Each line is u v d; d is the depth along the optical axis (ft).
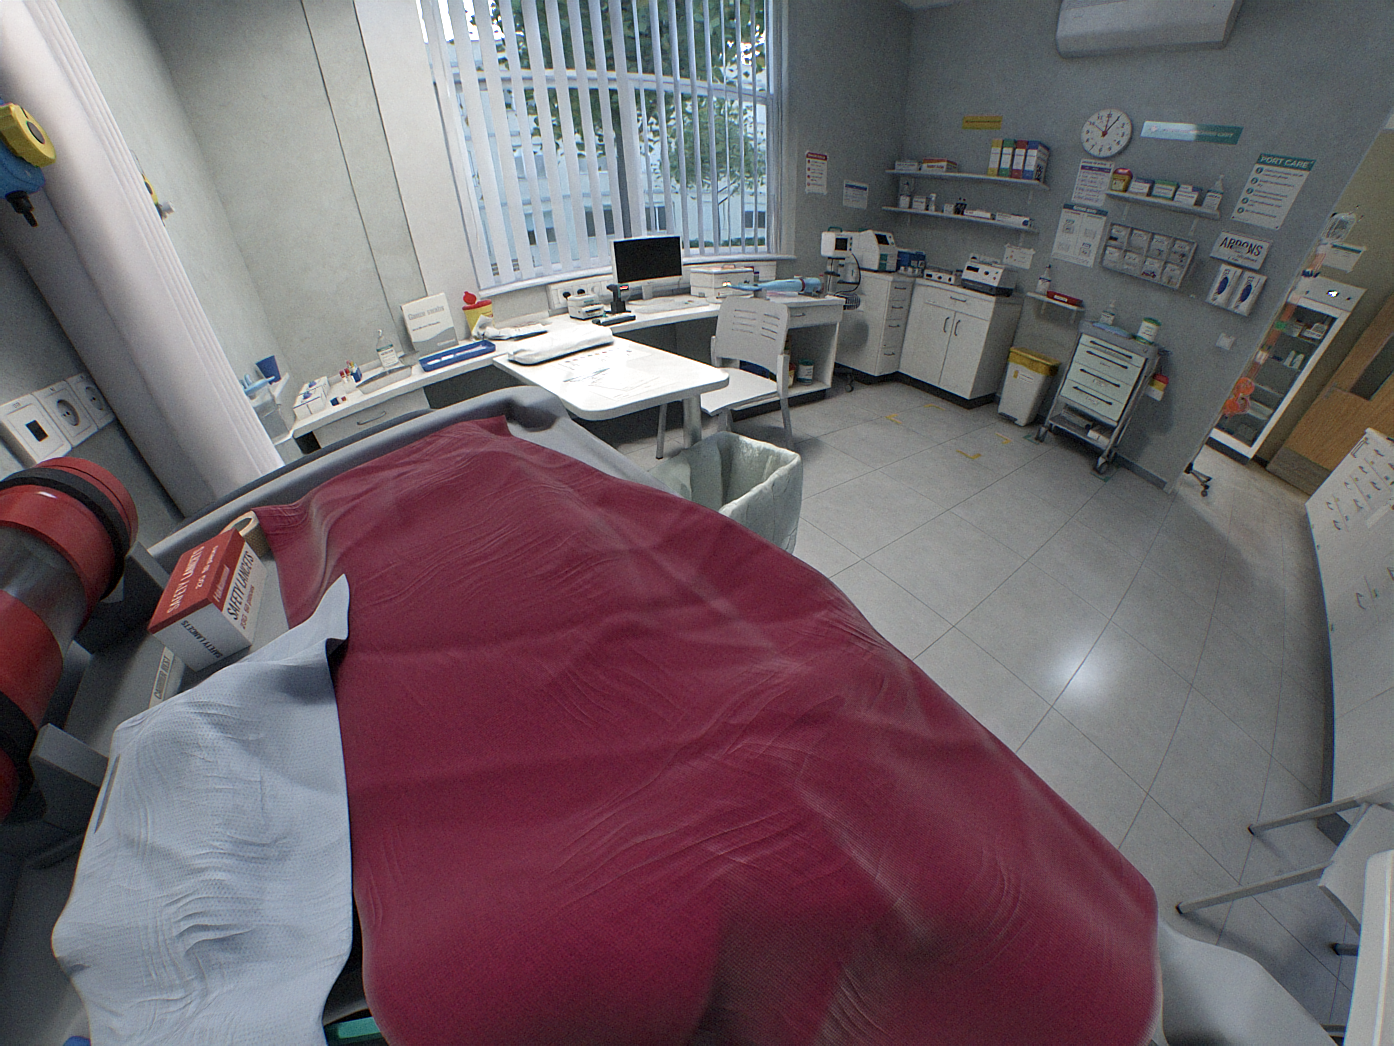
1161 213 4.082
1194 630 4.281
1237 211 3.088
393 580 0.731
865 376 10.093
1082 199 5.066
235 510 1.014
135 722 0.453
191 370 1.338
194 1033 0.196
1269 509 6.385
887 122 6.572
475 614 0.661
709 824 0.364
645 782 0.438
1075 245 5.779
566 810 0.433
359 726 0.521
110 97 1.090
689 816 0.377
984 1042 0.250
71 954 0.227
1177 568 5.153
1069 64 3.498
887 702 0.511
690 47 4.410
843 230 8.460
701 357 8.317
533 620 0.643
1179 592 4.794
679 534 0.824
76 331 0.938
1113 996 0.216
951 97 5.488
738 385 6.408
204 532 0.981
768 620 0.662
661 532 0.839
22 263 0.704
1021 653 4.424
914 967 0.292
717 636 0.634
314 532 0.949
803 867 0.321
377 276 5.201
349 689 0.562
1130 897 0.305
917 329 9.041
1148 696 3.766
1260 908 1.952
